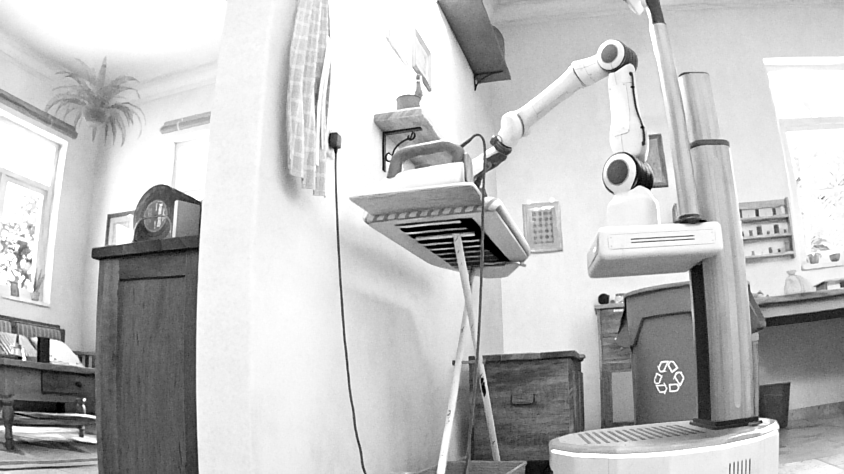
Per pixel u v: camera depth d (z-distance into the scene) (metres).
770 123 3.899
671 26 4.241
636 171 1.605
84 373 2.965
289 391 1.347
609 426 3.465
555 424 2.607
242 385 1.205
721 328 1.447
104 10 4.137
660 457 1.226
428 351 2.428
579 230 4.139
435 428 2.431
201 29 4.629
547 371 2.665
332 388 1.565
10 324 4.160
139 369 1.367
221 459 1.186
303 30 1.445
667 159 4.065
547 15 4.487
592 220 4.128
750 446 1.220
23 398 3.499
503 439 2.653
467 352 3.079
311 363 1.467
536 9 4.501
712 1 4.149
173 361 1.343
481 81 3.972
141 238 1.542
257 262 1.271
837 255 3.595
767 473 1.240
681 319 2.478
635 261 1.493
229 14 1.425
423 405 2.304
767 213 3.795
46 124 4.785
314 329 1.501
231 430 1.192
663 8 4.273
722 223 1.499
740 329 1.436
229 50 1.397
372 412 1.810
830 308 2.956
